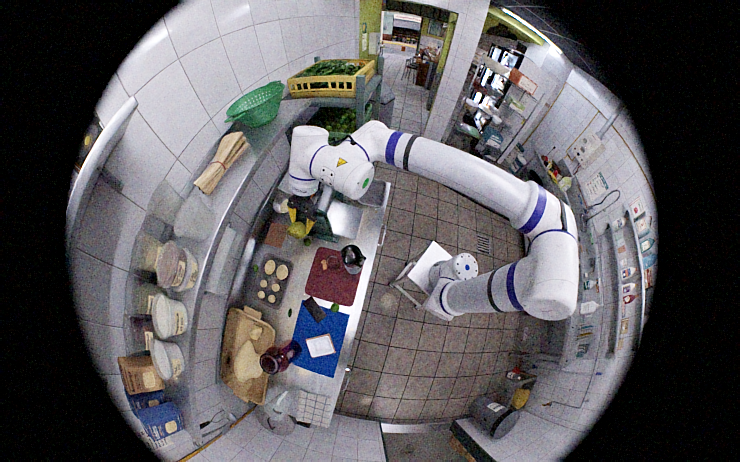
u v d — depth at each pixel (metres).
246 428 0.532
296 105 0.526
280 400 0.496
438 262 0.986
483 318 1.523
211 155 0.423
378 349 1.453
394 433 1.056
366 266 0.856
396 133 0.375
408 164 0.383
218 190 0.379
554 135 1.193
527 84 0.723
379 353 1.438
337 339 0.729
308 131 0.351
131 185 0.139
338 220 0.896
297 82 0.568
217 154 0.379
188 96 0.210
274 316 0.755
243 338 0.683
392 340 1.484
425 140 0.347
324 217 0.690
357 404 1.225
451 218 1.948
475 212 1.992
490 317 1.520
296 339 0.720
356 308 0.784
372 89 0.688
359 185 0.371
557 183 1.157
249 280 0.814
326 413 0.568
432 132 2.068
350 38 0.942
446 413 1.120
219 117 0.388
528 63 0.561
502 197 0.278
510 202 0.270
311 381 0.644
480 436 0.628
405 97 3.080
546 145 1.453
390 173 2.164
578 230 0.939
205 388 0.406
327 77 0.540
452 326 1.514
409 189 2.079
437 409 1.157
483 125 1.891
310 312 0.764
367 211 0.962
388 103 1.912
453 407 1.144
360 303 0.793
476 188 0.310
